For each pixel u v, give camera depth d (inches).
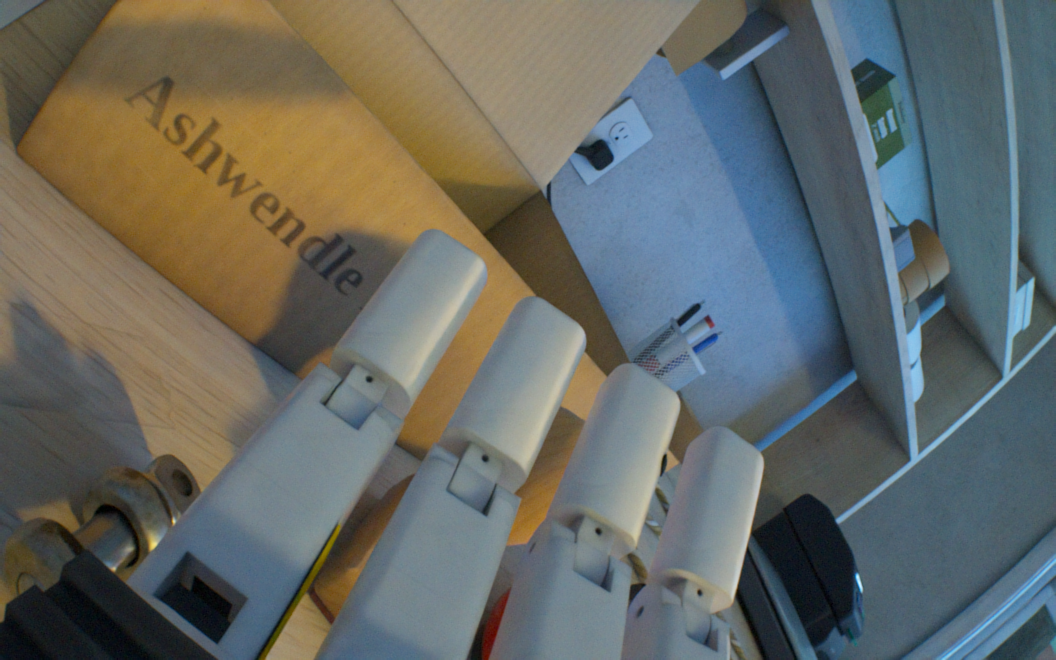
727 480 4.21
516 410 3.90
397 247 7.23
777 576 34.69
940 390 46.13
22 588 2.92
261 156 6.05
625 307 42.01
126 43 4.83
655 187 36.95
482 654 7.51
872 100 29.03
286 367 7.90
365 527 6.74
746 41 25.01
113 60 4.88
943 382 46.26
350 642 2.43
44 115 4.91
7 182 4.79
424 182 6.81
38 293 4.71
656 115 34.10
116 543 3.70
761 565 29.38
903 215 43.04
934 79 31.62
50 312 4.76
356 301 7.54
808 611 37.23
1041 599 45.84
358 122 6.15
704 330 33.03
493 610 8.01
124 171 5.62
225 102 5.57
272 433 3.03
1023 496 50.69
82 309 5.18
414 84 14.88
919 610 52.86
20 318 4.38
